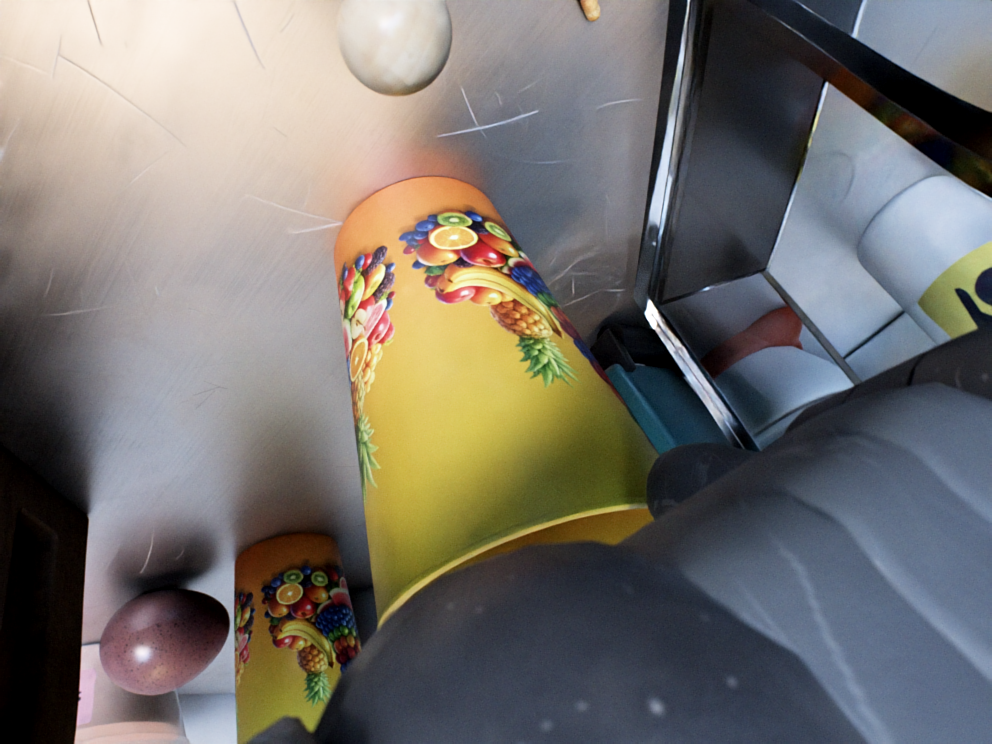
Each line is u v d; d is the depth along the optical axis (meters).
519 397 0.138
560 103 0.201
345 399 0.286
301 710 0.297
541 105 0.199
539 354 0.149
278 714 0.296
